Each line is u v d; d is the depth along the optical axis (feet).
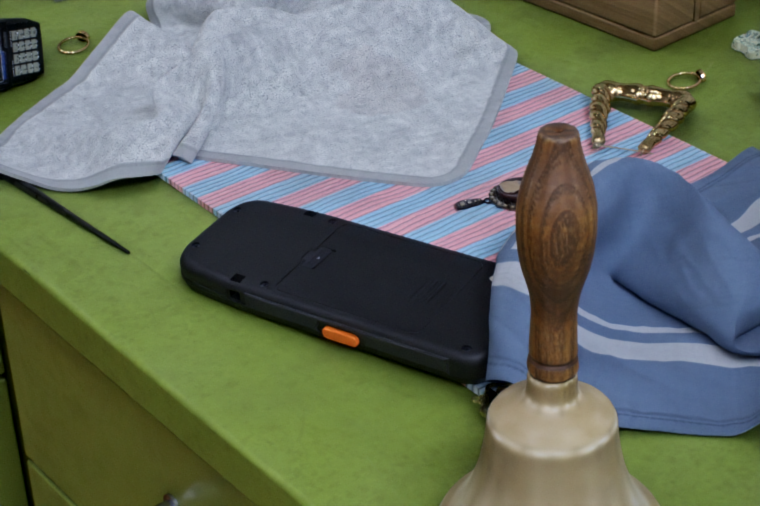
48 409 2.974
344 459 2.138
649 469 2.104
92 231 2.625
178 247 2.588
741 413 2.182
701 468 2.102
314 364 2.316
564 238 1.760
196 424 2.244
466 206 2.628
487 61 3.048
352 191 2.694
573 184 1.744
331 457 2.142
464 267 2.374
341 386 2.271
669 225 2.385
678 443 2.146
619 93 2.905
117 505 2.866
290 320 2.364
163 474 2.659
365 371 2.298
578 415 1.883
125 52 3.095
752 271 2.256
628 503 1.935
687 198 2.359
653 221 2.407
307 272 2.403
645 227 2.413
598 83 2.915
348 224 2.491
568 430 1.871
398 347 2.267
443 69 3.022
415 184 2.698
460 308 2.299
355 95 2.951
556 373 1.860
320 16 3.017
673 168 2.727
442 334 2.257
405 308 2.311
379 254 2.421
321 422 2.205
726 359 2.272
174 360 2.334
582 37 3.193
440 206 2.646
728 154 2.787
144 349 2.358
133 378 2.360
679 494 2.061
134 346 2.365
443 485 2.089
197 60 2.817
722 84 3.007
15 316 2.945
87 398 2.807
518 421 1.886
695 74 3.019
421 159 2.763
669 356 2.273
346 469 2.121
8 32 3.033
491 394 2.218
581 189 1.749
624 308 2.378
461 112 2.900
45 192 2.747
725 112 2.915
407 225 2.600
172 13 3.229
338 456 2.144
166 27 3.262
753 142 2.820
